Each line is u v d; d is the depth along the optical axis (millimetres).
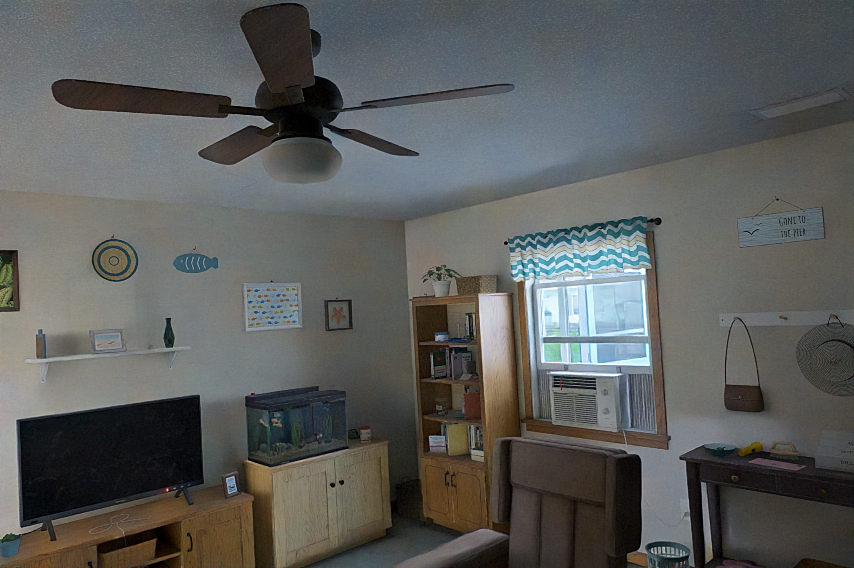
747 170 3237
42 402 3380
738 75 2199
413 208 4673
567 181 3961
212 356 4058
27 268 3371
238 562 3630
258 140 1908
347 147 2858
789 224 3080
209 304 4066
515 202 4395
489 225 4582
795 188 3071
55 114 2205
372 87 2115
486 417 4142
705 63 2066
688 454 3210
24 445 3154
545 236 4108
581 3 1601
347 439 4259
